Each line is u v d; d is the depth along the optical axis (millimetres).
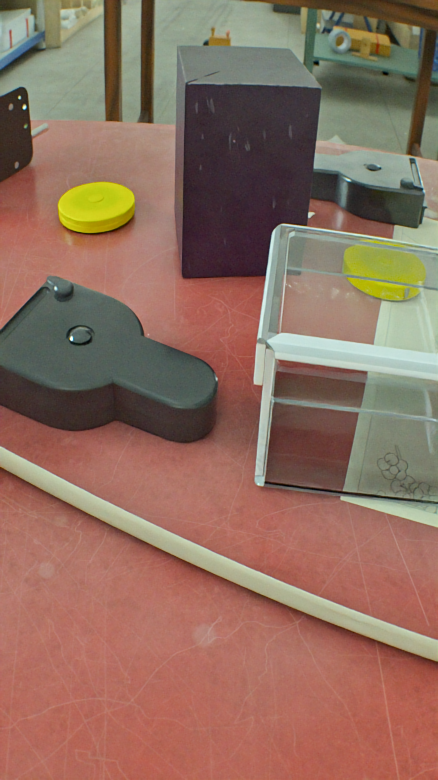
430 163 648
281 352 266
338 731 230
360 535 303
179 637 260
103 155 609
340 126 2997
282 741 227
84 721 229
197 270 452
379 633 250
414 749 223
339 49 3268
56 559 284
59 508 306
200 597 275
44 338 350
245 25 4611
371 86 3590
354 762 220
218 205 425
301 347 266
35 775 209
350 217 538
